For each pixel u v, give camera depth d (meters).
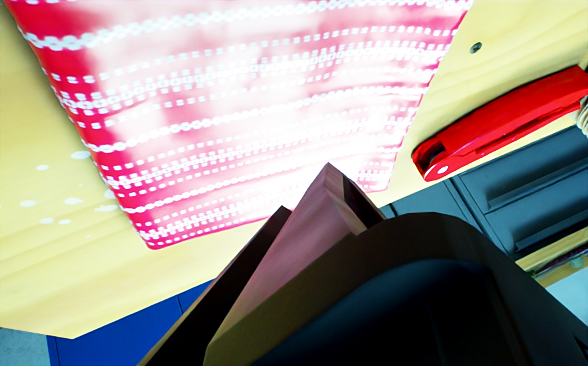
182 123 0.171
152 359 0.070
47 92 0.146
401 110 0.225
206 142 0.187
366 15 0.165
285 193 0.255
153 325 1.261
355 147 0.247
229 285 0.089
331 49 0.172
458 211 1.422
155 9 0.125
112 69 0.132
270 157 0.220
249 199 0.243
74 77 0.128
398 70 0.198
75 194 0.196
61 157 0.173
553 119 0.324
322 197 0.062
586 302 1.751
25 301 0.257
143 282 0.305
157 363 0.070
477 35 0.226
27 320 0.278
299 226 0.057
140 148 0.170
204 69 0.152
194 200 0.221
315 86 0.189
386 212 1.419
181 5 0.128
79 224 0.216
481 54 0.244
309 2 0.147
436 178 0.323
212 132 0.183
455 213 1.419
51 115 0.154
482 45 0.236
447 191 1.453
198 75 0.154
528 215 1.407
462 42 0.226
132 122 0.156
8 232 0.198
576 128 1.554
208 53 0.147
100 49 0.125
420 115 0.274
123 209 0.202
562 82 0.298
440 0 0.167
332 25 0.162
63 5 0.110
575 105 0.320
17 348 1.662
